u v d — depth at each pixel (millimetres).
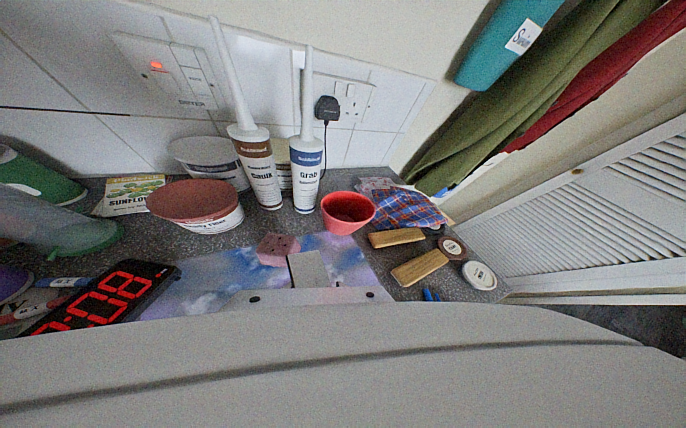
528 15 284
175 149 289
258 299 108
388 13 270
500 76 413
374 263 347
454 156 545
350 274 319
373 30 283
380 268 343
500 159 969
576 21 303
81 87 233
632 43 400
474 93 473
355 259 343
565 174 768
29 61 202
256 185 299
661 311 1605
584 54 328
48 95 230
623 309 1515
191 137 319
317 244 347
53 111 245
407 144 579
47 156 289
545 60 339
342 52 296
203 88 253
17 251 236
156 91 240
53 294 214
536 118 448
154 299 229
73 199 294
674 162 560
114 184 326
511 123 433
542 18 293
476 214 1180
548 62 337
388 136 508
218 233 317
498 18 291
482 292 357
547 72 343
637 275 687
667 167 575
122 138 300
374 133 480
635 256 672
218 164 300
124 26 202
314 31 261
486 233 1136
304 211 383
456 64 381
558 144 789
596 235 738
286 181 396
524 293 1062
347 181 517
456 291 345
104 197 305
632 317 1475
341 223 295
